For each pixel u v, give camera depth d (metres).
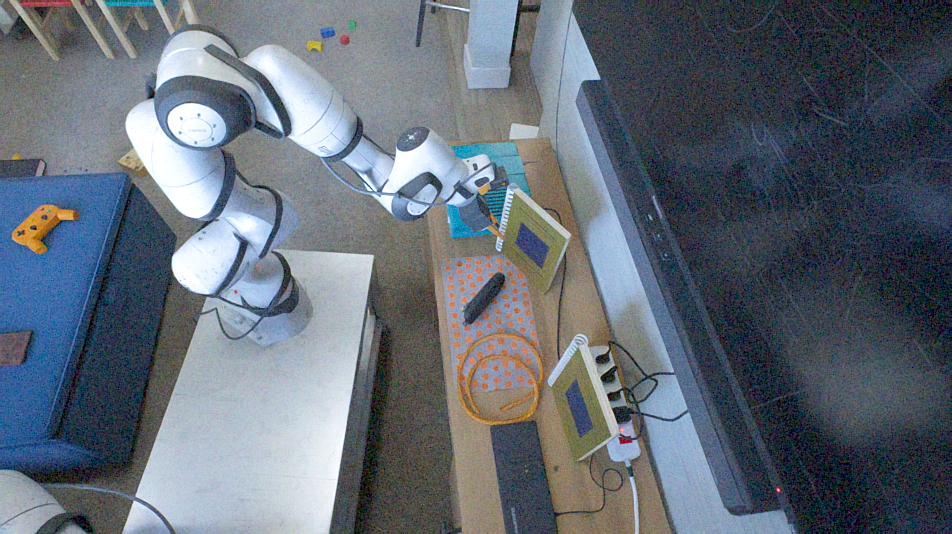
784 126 0.499
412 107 2.331
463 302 1.170
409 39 2.615
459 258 1.236
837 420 0.463
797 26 0.473
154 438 1.472
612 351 1.132
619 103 0.862
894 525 0.415
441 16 2.743
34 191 1.424
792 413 0.519
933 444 0.378
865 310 0.426
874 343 0.420
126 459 1.376
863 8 0.406
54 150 2.041
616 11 0.845
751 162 0.550
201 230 0.899
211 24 2.567
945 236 0.358
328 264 1.311
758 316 0.558
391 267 1.849
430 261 1.455
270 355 1.166
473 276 1.211
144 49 2.424
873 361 0.422
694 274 0.677
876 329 0.417
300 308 1.172
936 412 0.374
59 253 1.320
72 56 2.360
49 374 1.153
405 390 1.602
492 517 0.931
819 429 0.485
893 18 0.382
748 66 0.542
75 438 1.179
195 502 0.992
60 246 1.331
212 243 0.874
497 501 0.947
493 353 1.106
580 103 1.067
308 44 2.478
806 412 0.500
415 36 2.632
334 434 1.080
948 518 0.371
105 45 2.312
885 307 0.408
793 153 0.490
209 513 0.983
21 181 1.449
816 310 0.477
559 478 0.976
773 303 0.533
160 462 1.027
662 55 0.713
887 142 0.395
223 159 0.801
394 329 1.715
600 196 1.188
